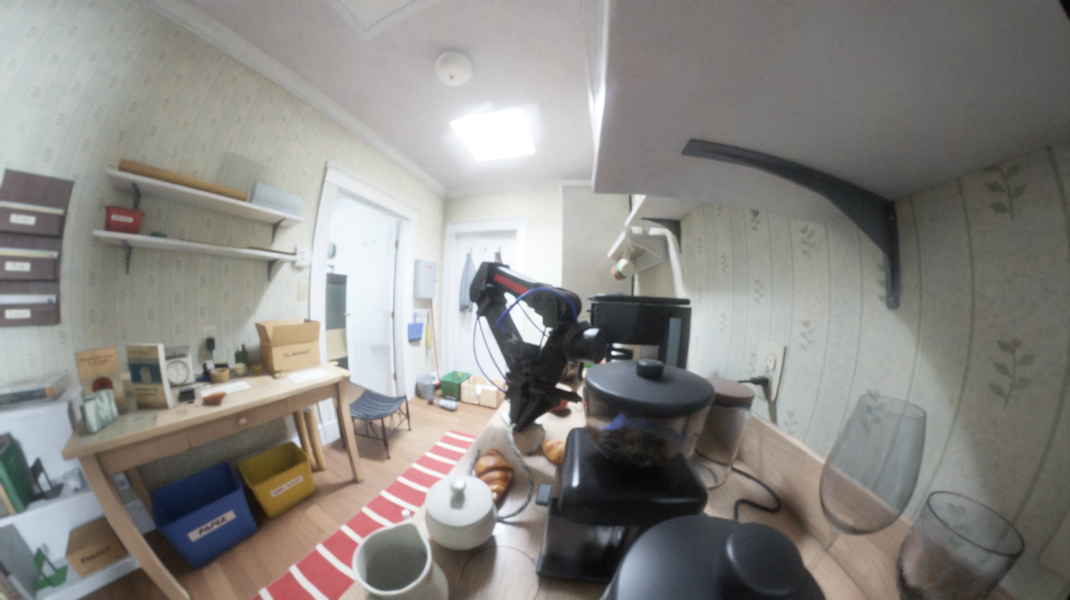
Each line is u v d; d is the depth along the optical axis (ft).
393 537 0.400
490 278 1.829
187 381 1.280
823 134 0.196
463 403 7.815
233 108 1.485
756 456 0.771
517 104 4.309
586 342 1.168
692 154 0.474
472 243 9.352
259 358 2.830
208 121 1.181
